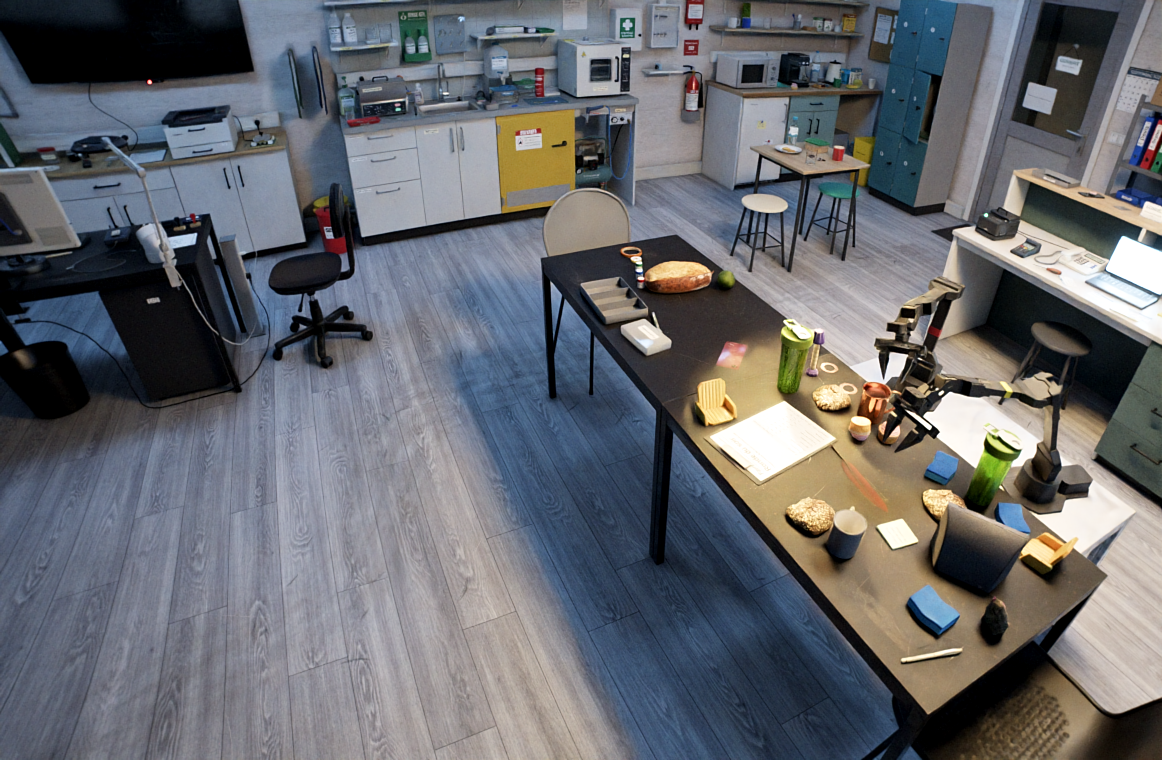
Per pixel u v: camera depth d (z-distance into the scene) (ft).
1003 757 4.251
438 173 14.481
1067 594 4.481
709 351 7.138
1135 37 12.858
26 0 10.534
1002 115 16.401
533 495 8.402
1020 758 4.250
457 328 11.789
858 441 5.959
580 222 10.376
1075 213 10.595
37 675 5.715
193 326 9.091
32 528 7.162
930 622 4.219
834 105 19.203
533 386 10.423
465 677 6.138
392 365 10.682
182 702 5.579
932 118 17.963
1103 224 10.178
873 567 4.707
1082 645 6.656
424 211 14.775
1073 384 11.244
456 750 5.490
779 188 19.488
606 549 7.718
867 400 6.077
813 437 5.965
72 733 5.305
